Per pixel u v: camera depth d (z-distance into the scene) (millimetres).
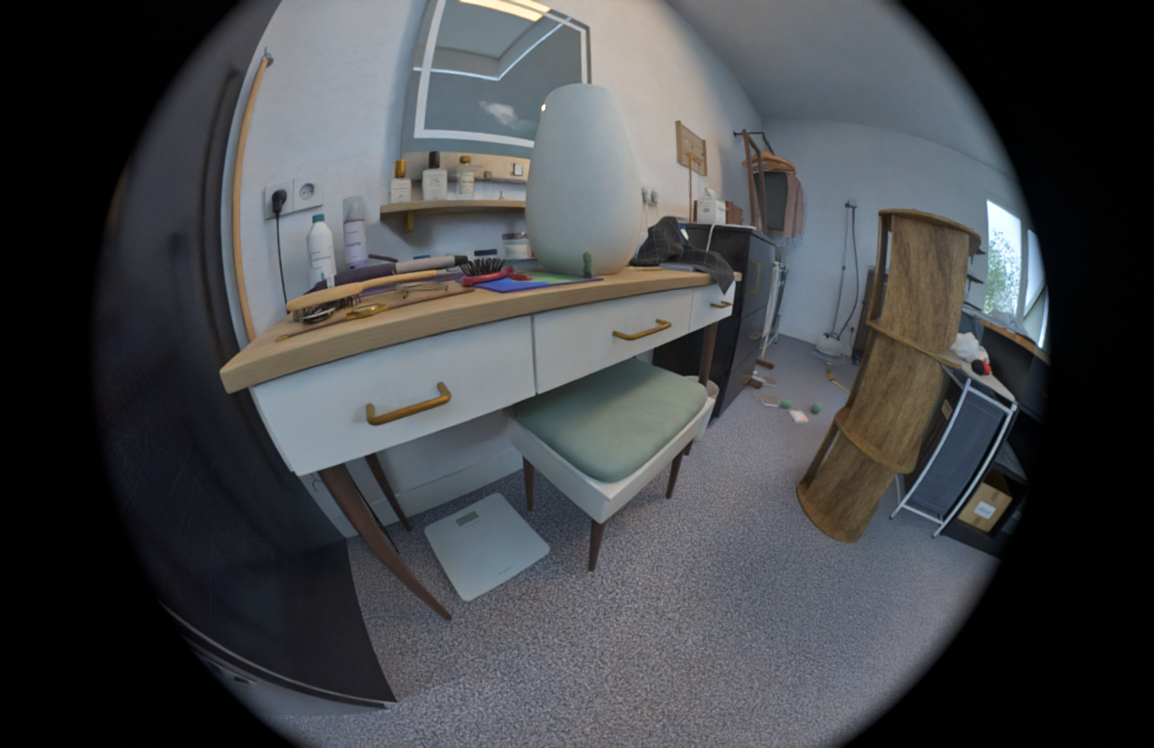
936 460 287
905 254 315
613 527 750
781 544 564
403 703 161
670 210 1159
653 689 262
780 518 658
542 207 395
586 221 382
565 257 425
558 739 149
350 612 318
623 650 377
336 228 431
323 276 385
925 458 354
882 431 426
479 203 540
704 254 692
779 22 459
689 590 511
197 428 130
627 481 445
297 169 311
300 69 172
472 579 544
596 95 325
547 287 328
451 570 560
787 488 771
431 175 469
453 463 813
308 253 356
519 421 617
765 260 1068
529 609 493
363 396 216
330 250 388
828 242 1886
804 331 2361
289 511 336
